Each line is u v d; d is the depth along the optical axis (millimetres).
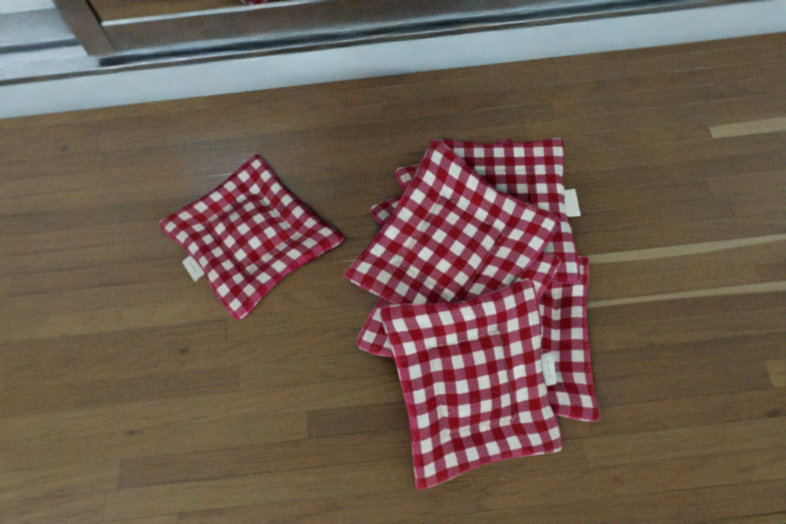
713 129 635
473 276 503
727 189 601
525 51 680
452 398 471
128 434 521
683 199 598
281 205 609
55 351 560
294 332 556
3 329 573
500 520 476
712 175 609
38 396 541
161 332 563
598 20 650
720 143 626
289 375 538
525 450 483
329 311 564
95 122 683
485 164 558
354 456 503
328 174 634
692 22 665
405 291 495
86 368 551
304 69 671
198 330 562
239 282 571
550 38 666
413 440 466
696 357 526
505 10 648
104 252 605
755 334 533
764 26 681
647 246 577
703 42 690
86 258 603
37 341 565
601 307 552
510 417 484
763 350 526
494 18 647
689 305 548
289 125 667
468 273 499
